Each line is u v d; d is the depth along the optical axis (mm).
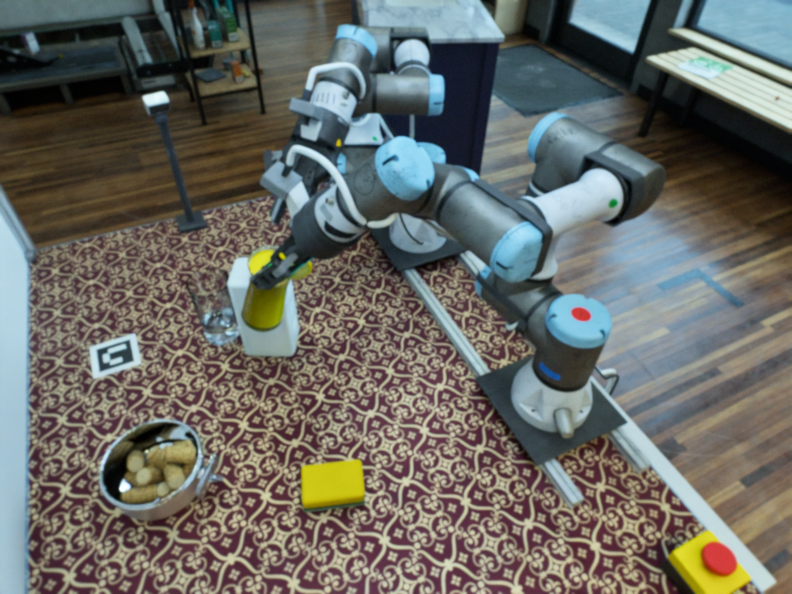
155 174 2983
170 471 763
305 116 723
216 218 1297
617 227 2734
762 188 3024
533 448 848
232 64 3320
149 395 933
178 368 976
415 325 1064
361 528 779
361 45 794
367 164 563
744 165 3198
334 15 4927
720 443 1864
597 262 2536
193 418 902
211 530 772
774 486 1756
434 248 1186
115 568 733
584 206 609
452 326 1038
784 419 1940
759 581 743
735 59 3155
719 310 2327
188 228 1248
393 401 936
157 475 779
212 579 726
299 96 3719
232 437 879
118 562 739
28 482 817
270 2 5149
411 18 2295
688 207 2875
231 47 3218
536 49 4434
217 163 3079
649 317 2288
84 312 1068
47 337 1020
